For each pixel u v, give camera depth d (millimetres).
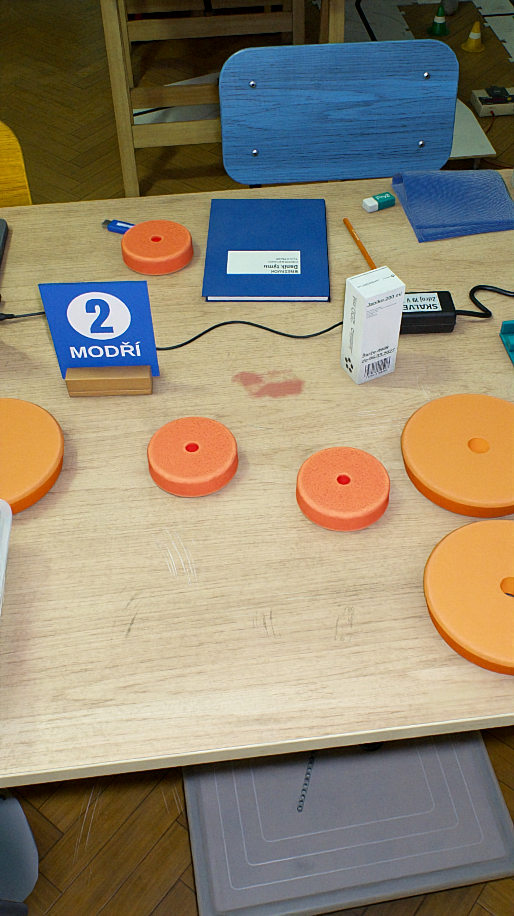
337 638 749
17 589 786
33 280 1089
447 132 1365
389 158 1381
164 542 819
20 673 731
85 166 2646
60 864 1315
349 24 3295
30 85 3003
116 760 680
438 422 880
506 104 2795
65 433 914
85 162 2661
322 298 1052
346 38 3214
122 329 904
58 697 716
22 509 840
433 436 867
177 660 737
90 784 1395
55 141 2748
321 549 811
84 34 3273
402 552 808
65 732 696
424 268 1096
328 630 755
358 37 3218
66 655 741
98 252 1126
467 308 1043
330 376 967
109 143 2736
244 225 1147
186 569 798
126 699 714
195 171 2620
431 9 3390
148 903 1277
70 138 2759
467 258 1109
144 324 900
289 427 916
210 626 759
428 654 738
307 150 1363
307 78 1301
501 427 874
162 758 683
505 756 1417
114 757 682
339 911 1267
